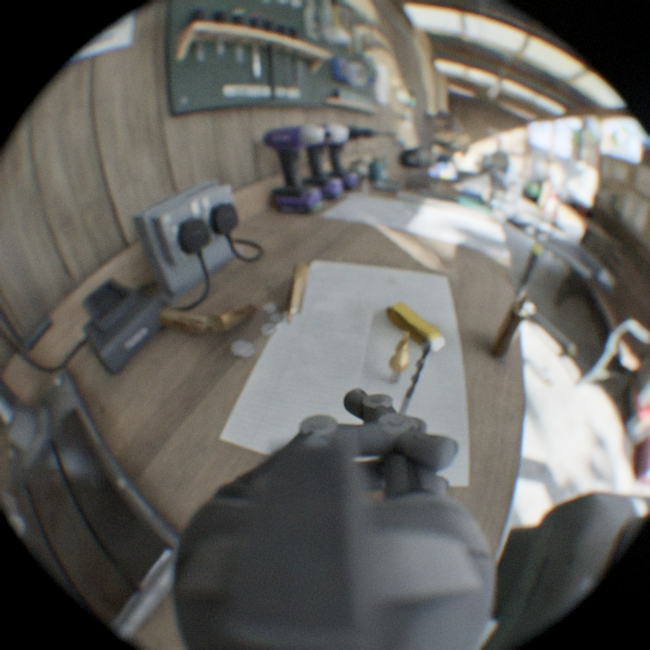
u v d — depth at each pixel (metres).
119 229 0.365
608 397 0.968
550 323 1.553
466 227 0.584
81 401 0.221
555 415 1.012
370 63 0.852
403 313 0.308
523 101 2.600
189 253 0.354
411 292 0.375
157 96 0.278
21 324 0.200
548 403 1.078
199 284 0.427
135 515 0.125
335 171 0.815
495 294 0.370
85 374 0.276
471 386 0.251
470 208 0.665
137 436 0.215
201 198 0.336
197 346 0.314
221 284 0.420
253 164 0.623
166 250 0.331
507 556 0.220
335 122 0.880
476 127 4.560
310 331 0.324
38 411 0.170
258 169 0.649
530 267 1.268
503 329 0.256
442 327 0.318
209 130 0.444
